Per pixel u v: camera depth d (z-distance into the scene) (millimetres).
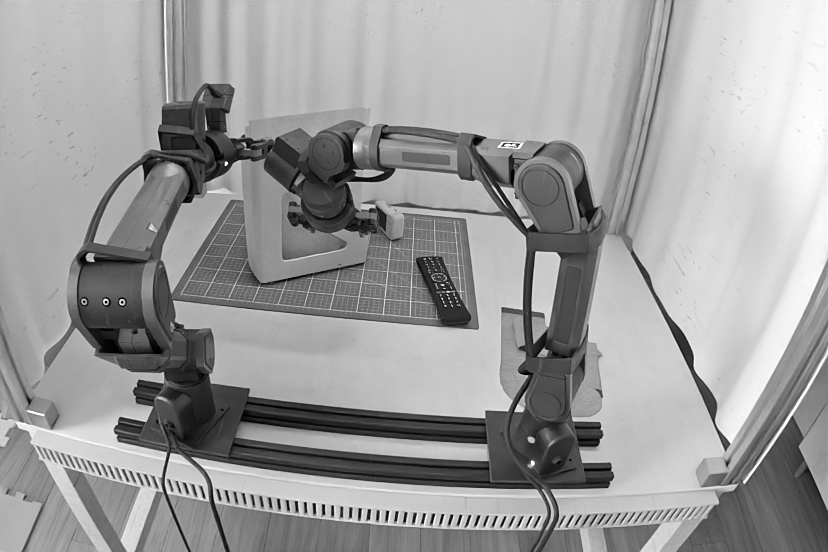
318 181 756
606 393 950
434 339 1053
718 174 977
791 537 1384
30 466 1474
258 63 1325
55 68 824
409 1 1237
